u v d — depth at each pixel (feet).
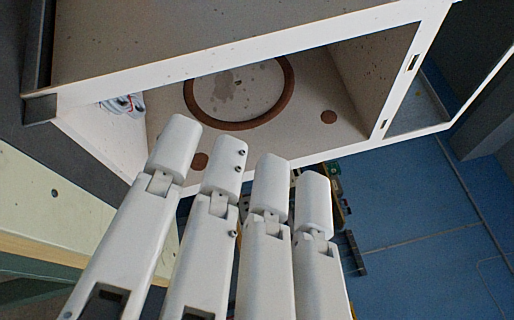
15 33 0.884
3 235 0.723
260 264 0.299
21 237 0.748
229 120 1.704
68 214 0.930
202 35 0.978
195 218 0.307
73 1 1.108
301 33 0.872
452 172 8.017
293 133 1.633
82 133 1.045
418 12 0.906
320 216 0.393
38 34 0.932
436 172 8.056
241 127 1.673
